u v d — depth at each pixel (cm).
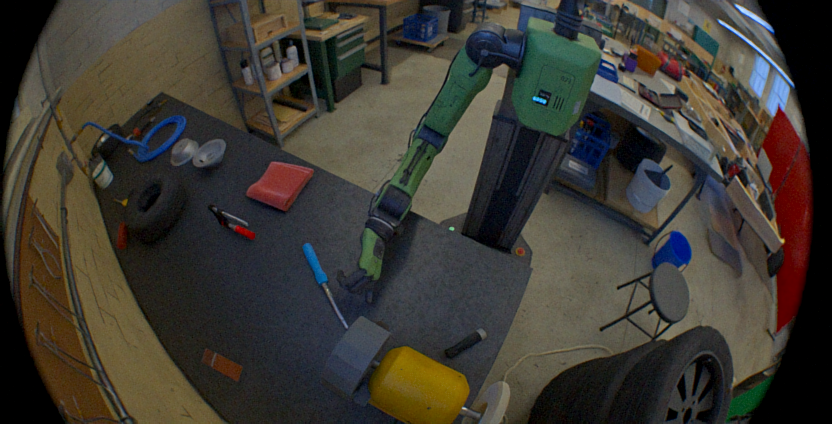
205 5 136.3
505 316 63.1
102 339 26.0
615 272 157.3
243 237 74.6
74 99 71.5
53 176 34.7
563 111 60.4
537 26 53.5
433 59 324.0
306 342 58.5
